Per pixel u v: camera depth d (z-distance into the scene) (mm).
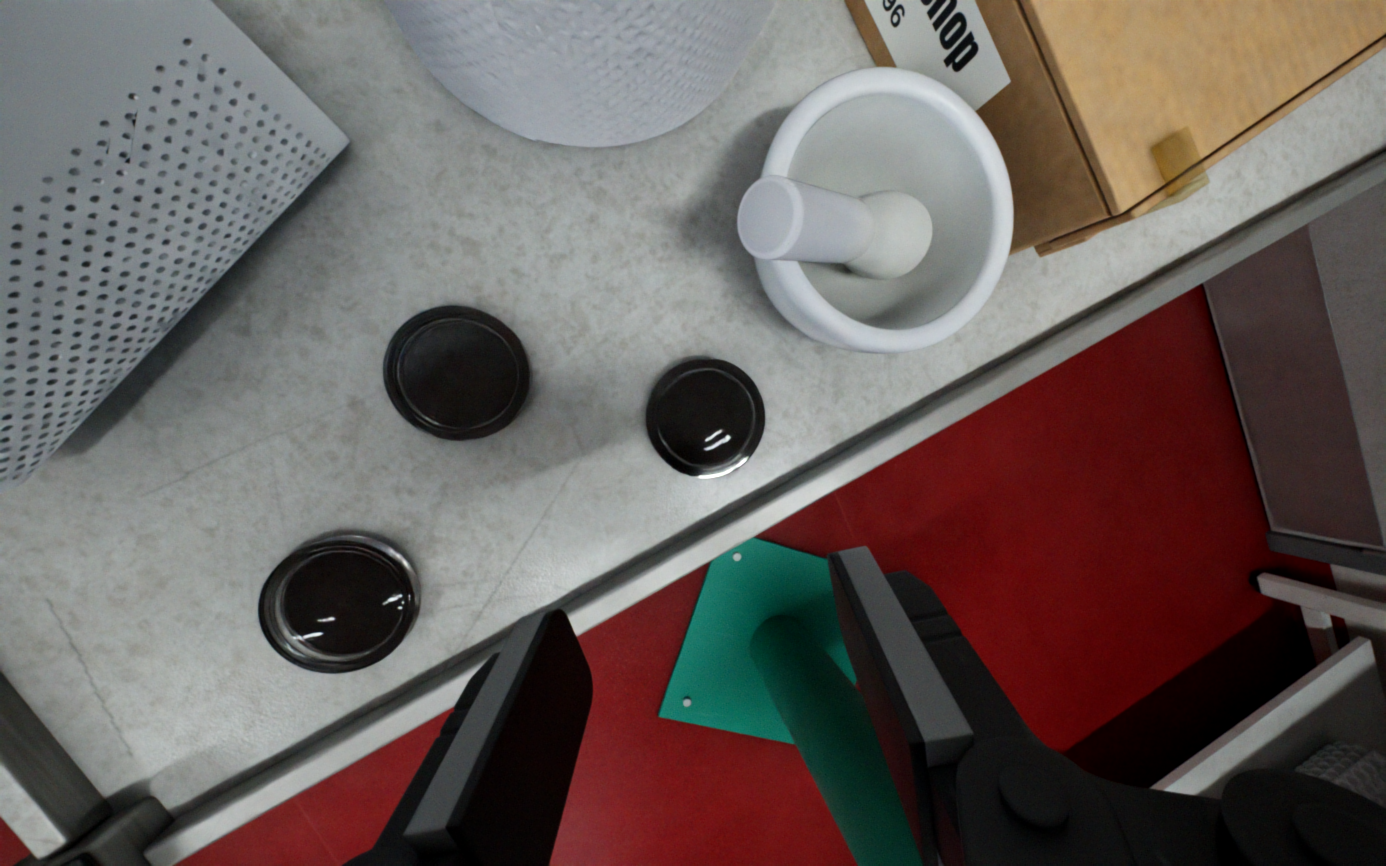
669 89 167
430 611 191
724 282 206
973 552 1179
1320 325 1092
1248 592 1378
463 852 53
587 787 1019
